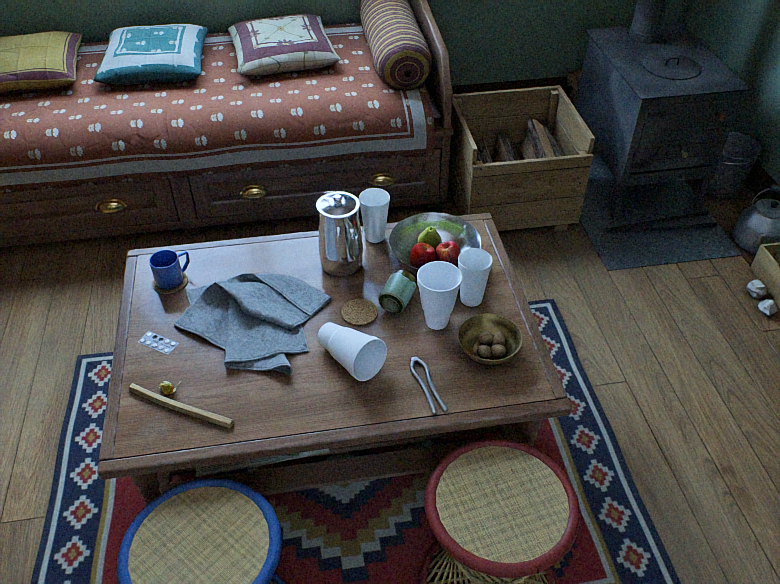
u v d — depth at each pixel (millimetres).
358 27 2956
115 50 2596
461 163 2644
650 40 2719
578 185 2616
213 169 2512
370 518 1906
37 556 1828
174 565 1419
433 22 2622
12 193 2471
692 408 2166
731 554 1843
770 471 2013
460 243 1988
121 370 1699
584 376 2237
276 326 1785
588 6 3141
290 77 2661
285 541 1861
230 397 1643
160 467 1526
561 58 3287
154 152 2430
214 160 2481
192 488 1540
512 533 1464
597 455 2036
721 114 2503
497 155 2874
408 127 2528
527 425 1713
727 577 1801
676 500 1951
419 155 2605
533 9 3110
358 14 3003
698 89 2482
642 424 2125
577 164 2552
